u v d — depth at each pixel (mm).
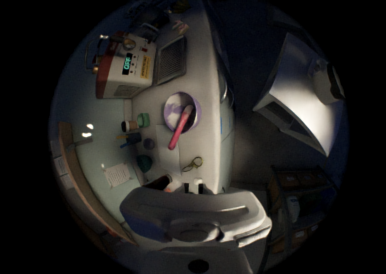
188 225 58
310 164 531
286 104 194
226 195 116
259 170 967
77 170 125
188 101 257
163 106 337
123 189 438
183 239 60
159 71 289
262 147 914
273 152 848
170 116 262
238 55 789
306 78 112
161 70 283
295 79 146
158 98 344
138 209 69
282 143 773
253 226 54
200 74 238
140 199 86
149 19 160
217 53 318
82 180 142
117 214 318
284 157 773
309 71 85
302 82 131
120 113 444
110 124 387
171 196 109
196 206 94
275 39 407
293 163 702
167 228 54
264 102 342
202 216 79
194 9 139
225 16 549
